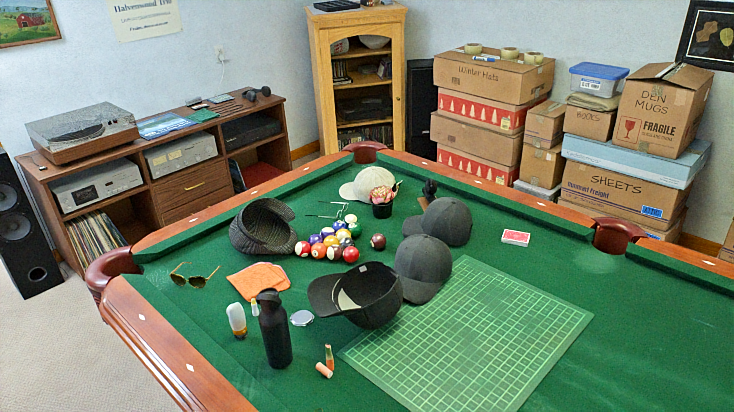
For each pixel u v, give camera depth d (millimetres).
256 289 1588
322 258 1745
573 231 1749
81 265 2809
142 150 2985
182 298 1597
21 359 2436
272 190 2096
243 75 3634
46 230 3020
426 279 1542
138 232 3202
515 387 1245
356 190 2047
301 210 2029
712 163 2700
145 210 3144
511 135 3010
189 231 1855
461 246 1768
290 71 3920
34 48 2677
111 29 2914
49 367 2384
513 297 1526
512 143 3010
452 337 1397
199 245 1848
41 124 2817
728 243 2381
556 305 1488
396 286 1376
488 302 1512
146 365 1337
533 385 1248
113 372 2340
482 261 1690
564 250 1721
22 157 2724
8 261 2684
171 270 1725
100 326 2608
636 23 2689
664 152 2489
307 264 1719
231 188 3329
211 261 1759
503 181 3175
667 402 1193
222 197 3300
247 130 3317
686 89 2316
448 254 1575
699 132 2684
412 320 1461
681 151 2499
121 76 3038
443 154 3471
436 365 1315
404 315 1481
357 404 1227
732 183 2671
